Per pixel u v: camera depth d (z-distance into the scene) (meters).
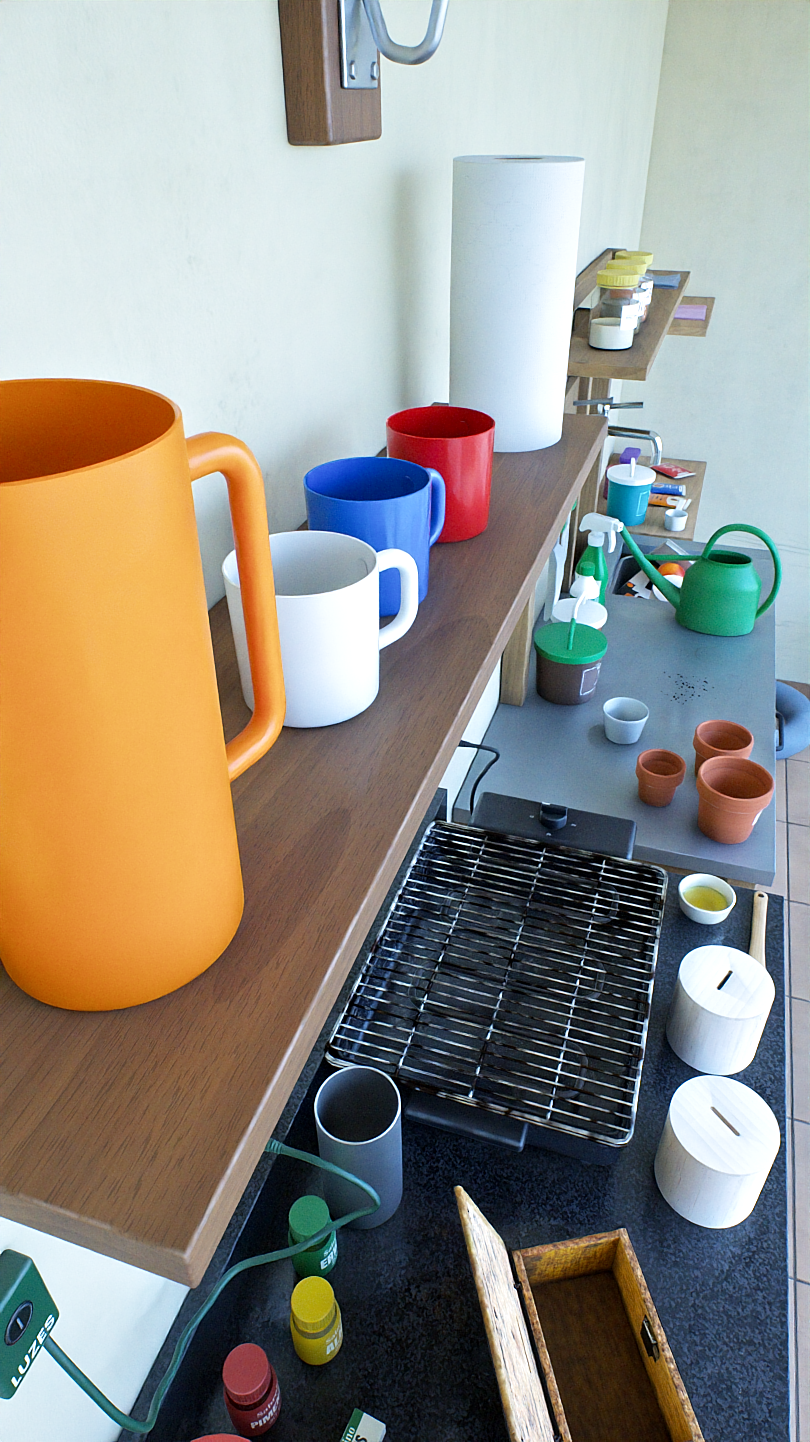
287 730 0.481
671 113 2.441
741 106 2.387
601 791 1.499
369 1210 0.735
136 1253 0.274
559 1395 0.756
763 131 2.401
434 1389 0.768
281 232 0.602
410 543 0.559
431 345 0.950
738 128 2.414
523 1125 0.877
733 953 1.024
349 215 0.699
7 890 0.298
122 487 0.237
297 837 0.412
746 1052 0.993
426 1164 0.929
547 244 0.752
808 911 2.423
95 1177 0.284
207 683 0.300
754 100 2.372
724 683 1.768
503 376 0.809
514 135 1.118
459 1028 1.023
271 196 0.581
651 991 0.985
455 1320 0.811
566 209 0.746
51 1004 0.333
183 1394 0.742
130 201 0.451
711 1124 0.855
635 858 1.409
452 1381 0.772
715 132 2.434
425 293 0.902
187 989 0.343
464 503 0.658
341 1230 0.875
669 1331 0.803
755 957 1.135
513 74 1.067
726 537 3.023
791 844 2.637
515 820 1.220
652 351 1.388
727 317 2.666
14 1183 0.282
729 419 2.818
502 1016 1.036
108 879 0.296
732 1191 0.833
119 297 0.455
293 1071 0.328
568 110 1.392
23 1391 0.548
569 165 0.727
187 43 0.472
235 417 0.587
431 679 0.522
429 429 0.699
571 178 0.735
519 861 1.213
